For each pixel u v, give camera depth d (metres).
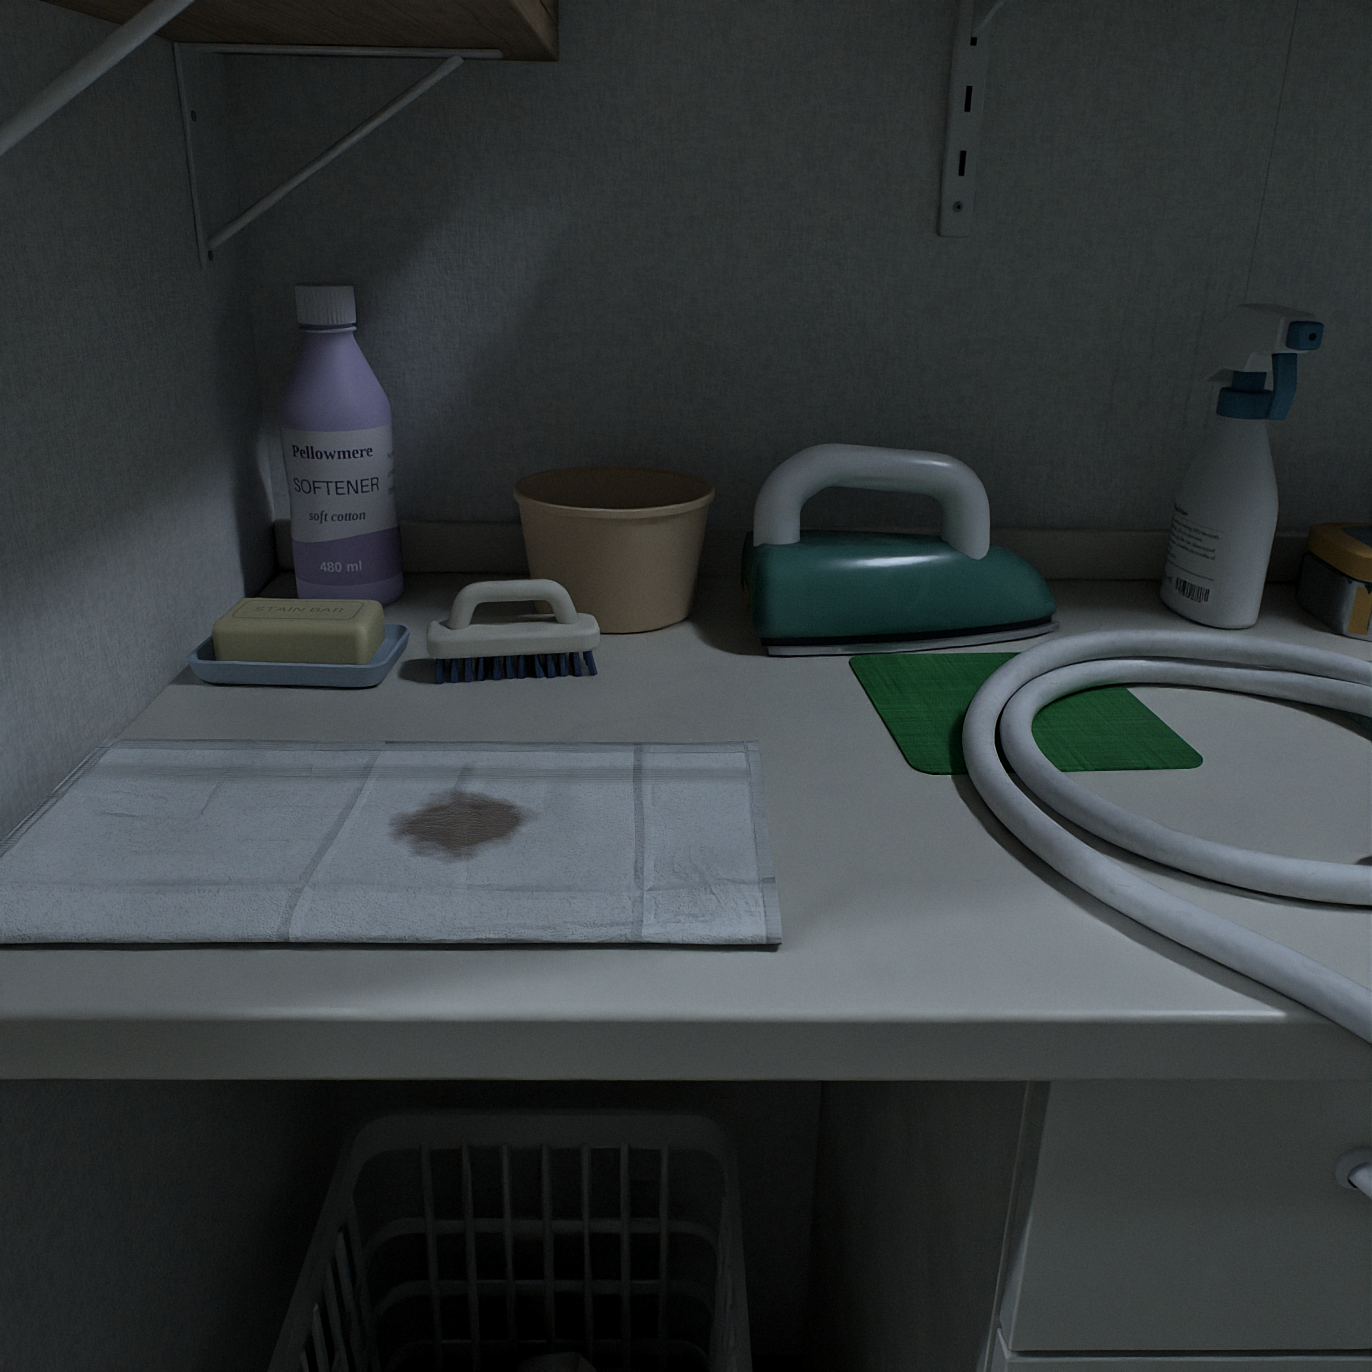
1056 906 0.522
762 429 0.928
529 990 0.461
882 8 0.825
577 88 0.839
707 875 0.517
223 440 0.835
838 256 0.883
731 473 0.940
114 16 0.631
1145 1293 0.533
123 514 0.681
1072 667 0.735
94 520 0.646
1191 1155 0.505
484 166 0.856
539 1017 0.450
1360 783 0.638
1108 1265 0.527
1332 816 0.603
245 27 0.666
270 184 0.858
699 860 0.529
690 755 0.627
